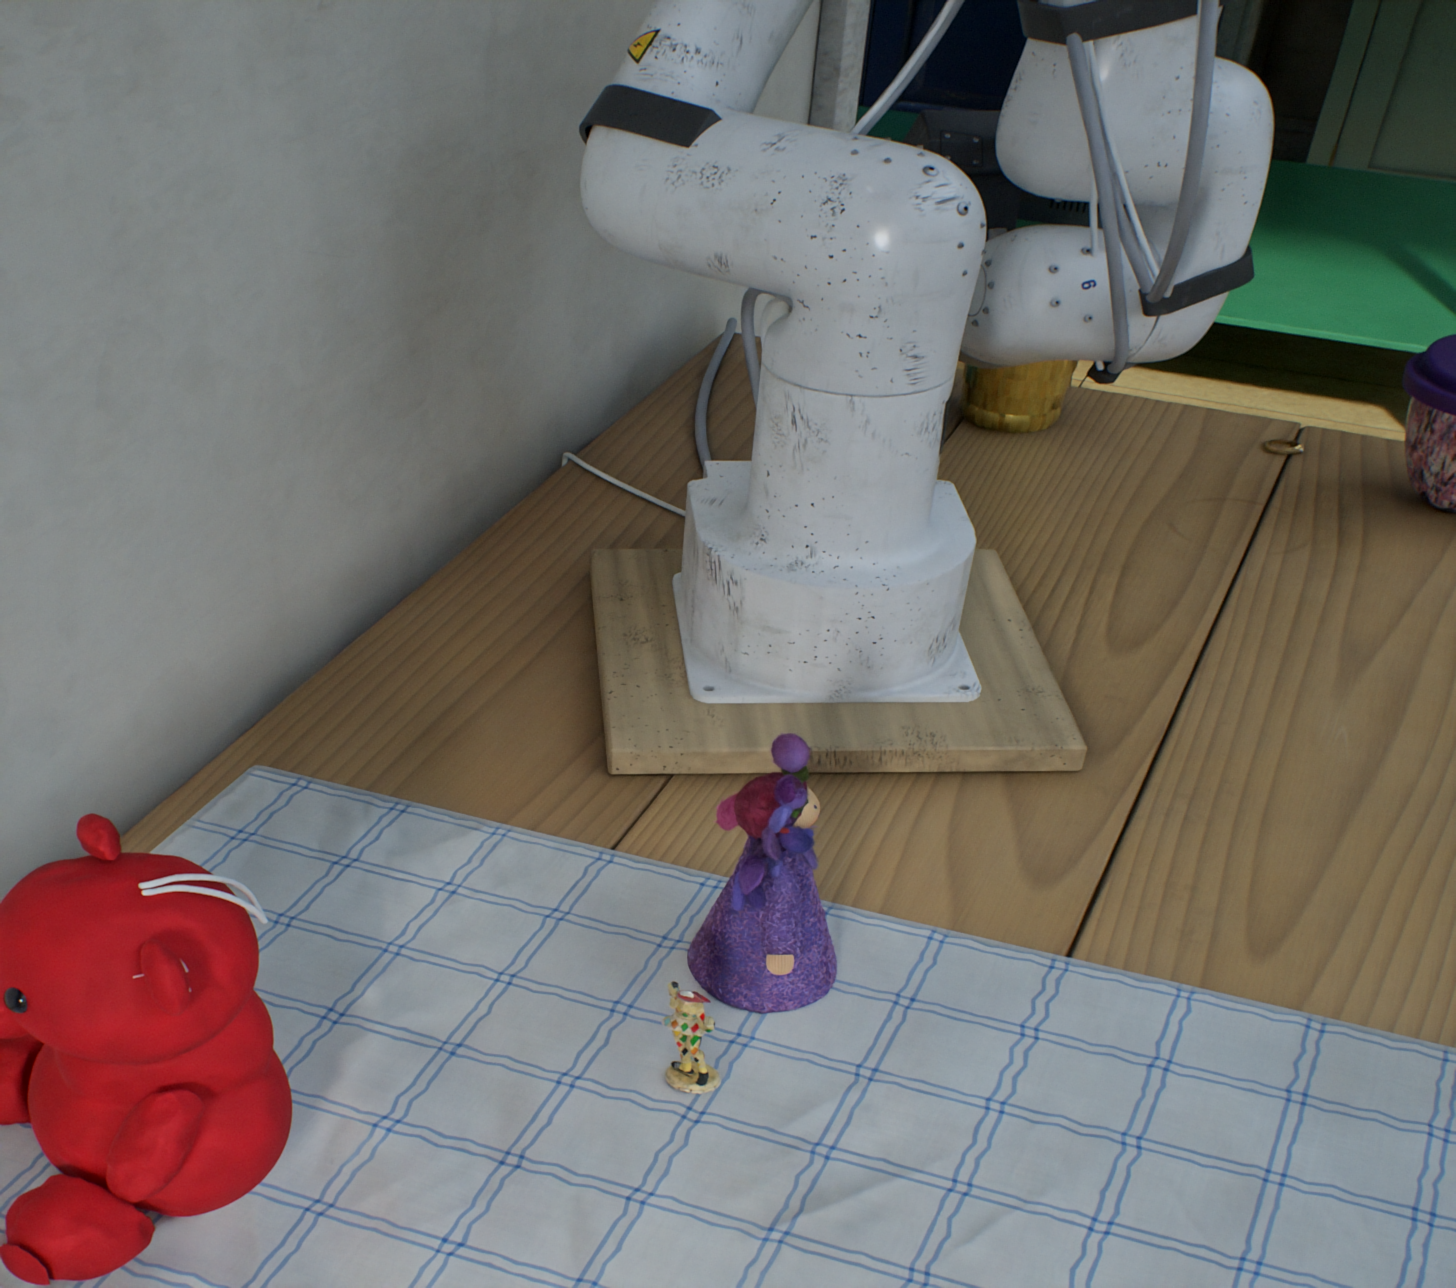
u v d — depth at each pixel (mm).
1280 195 3247
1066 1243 648
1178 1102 707
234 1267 628
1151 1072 720
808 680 891
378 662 947
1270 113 920
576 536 1065
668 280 1253
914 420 823
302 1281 624
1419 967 778
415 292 944
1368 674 969
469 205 966
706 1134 685
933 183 758
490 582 1018
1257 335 3273
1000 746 874
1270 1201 668
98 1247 602
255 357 831
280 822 833
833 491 842
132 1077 604
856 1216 655
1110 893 812
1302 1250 649
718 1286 628
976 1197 664
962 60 3754
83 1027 561
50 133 666
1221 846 842
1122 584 1040
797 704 897
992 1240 648
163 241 745
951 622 901
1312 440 1206
